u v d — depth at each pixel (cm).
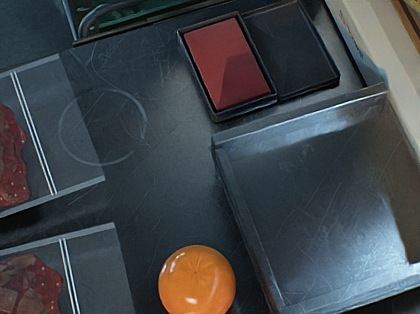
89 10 138.9
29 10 197.2
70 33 194.0
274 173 74.6
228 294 69.0
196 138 80.9
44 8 197.4
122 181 79.0
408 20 78.8
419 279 69.2
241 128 74.4
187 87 83.4
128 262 75.5
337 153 75.3
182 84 83.6
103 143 80.9
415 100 75.5
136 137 81.1
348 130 76.3
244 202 71.9
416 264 68.4
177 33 84.4
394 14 79.5
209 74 82.3
